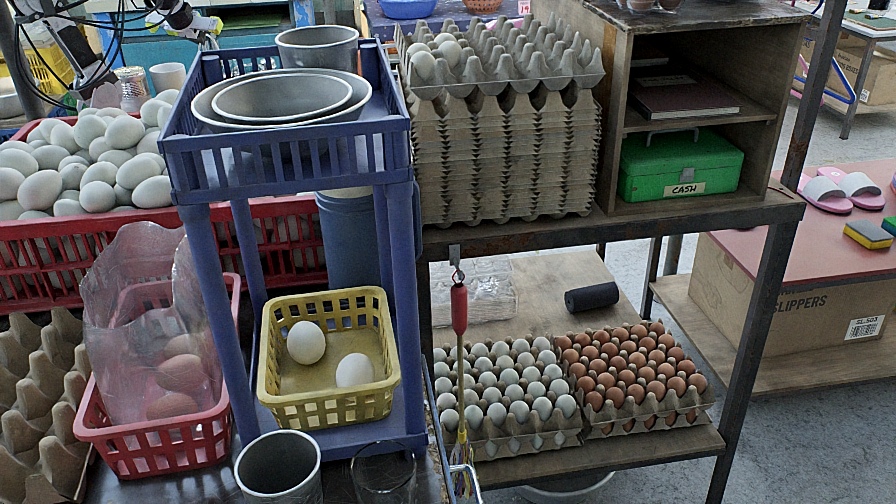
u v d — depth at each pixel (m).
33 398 0.773
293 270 0.994
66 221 0.905
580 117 1.063
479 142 1.063
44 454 0.690
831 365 1.930
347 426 0.745
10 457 0.694
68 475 0.706
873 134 3.716
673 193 1.196
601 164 1.174
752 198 1.205
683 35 1.409
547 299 1.998
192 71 0.658
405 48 1.086
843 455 1.859
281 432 0.648
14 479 0.697
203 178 0.529
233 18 3.745
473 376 1.564
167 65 1.701
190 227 0.551
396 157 0.551
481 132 1.055
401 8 2.984
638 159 1.170
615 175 1.136
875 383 2.090
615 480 1.809
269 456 0.656
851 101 1.530
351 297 0.865
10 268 0.943
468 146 1.063
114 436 0.671
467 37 1.240
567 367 1.604
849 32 3.538
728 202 1.201
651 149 1.208
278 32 3.645
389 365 0.772
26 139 1.186
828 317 1.930
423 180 1.086
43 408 0.782
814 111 1.425
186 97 0.615
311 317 0.866
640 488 1.785
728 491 1.770
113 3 3.400
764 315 1.333
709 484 1.790
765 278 1.307
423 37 1.136
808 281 1.672
